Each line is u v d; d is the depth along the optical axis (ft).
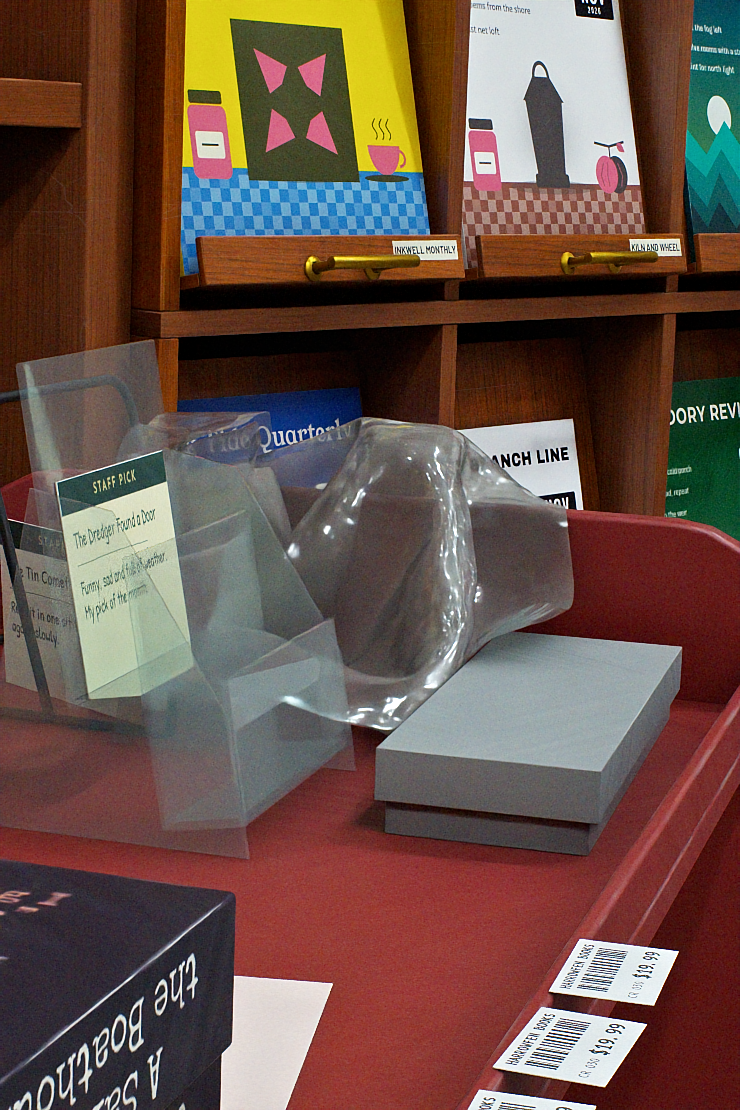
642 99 5.342
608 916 2.036
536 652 2.952
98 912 1.315
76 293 4.114
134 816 2.510
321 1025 1.933
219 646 2.582
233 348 5.217
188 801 2.381
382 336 4.902
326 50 4.559
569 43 5.154
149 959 1.244
